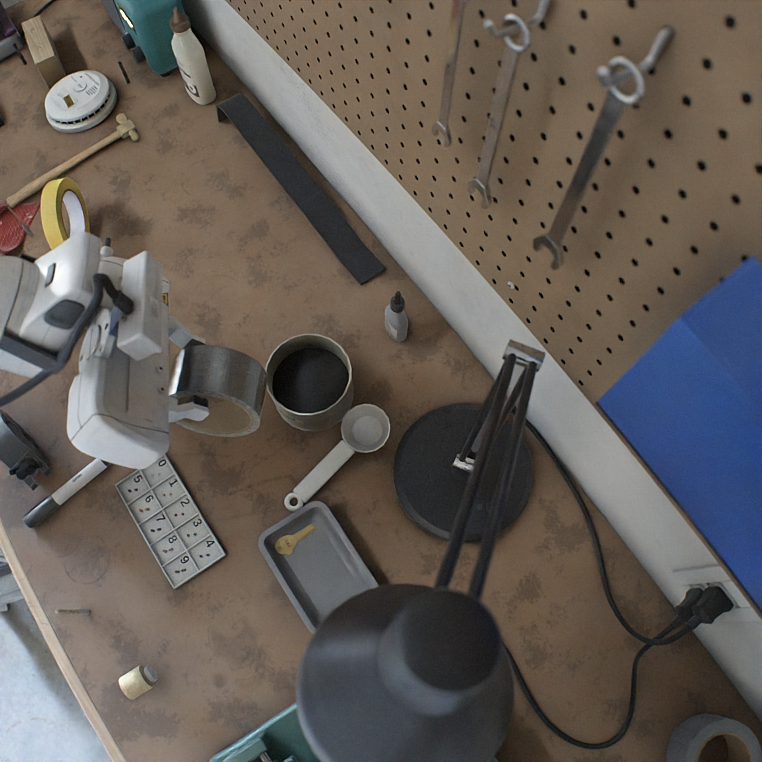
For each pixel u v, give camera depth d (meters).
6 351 0.417
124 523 0.716
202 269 0.843
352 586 0.693
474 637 0.270
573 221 0.426
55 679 1.432
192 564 0.699
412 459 0.732
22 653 1.451
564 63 0.339
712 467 0.340
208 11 0.913
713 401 0.300
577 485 0.741
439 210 0.600
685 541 0.584
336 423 0.765
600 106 0.336
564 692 0.653
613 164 0.357
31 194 0.883
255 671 0.659
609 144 0.349
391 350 0.803
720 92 0.261
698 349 0.285
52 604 0.678
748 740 0.587
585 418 0.633
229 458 0.748
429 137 0.531
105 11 1.053
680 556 0.610
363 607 0.352
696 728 0.602
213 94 0.946
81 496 0.727
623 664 0.664
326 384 0.748
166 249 0.855
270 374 0.734
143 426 0.472
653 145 0.319
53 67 0.943
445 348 0.804
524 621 0.683
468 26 0.391
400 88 0.521
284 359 0.759
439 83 0.465
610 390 0.406
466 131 0.475
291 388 0.745
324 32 0.576
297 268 0.845
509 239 0.518
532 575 0.702
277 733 0.609
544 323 0.549
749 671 0.602
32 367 0.440
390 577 0.701
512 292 0.569
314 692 0.327
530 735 0.636
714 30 0.243
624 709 0.645
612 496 0.679
